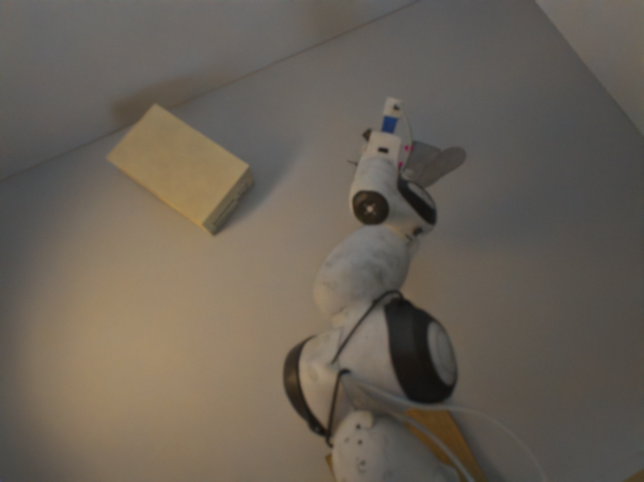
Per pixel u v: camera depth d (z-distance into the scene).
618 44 1.043
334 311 0.504
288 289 0.992
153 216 1.042
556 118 1.108
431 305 0.980
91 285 0.997
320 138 1.097
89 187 1.064
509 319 0.970
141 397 0.930
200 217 0.930
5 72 0.818
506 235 1.024
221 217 1.003
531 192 1.053
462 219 1.036
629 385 0.931
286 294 0.989
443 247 1.017
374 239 0.556
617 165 1.071
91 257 1.015
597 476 0.884
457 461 0.450
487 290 0.988
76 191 1.061
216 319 0.974
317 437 0.906
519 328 0.965
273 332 0.965
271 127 1.107
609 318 0.970
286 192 1.057
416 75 1.146
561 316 0.971
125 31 0.859
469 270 1.001
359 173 0.782
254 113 1.118
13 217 1.044
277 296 0.987
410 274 1.000
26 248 1.022
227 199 0.968
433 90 1.133
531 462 0.891
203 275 1.002
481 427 0.909
